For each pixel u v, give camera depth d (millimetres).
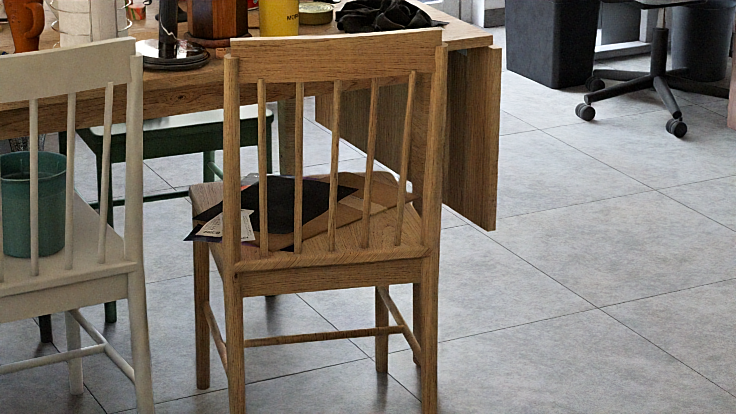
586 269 4206
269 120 3871
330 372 3658
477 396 3557
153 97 3180
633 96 5591
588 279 4147
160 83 3109
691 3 5259
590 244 4362
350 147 5082
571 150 5067
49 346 3771
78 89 2842
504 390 3584
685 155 5031
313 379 3626
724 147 5104
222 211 3278
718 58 5719
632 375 3654
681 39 5719
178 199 4652
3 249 3074
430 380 3203
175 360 3708
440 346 3784
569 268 4211
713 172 4891
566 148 5084
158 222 4488
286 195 3361
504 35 6310
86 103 3122
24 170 3137
